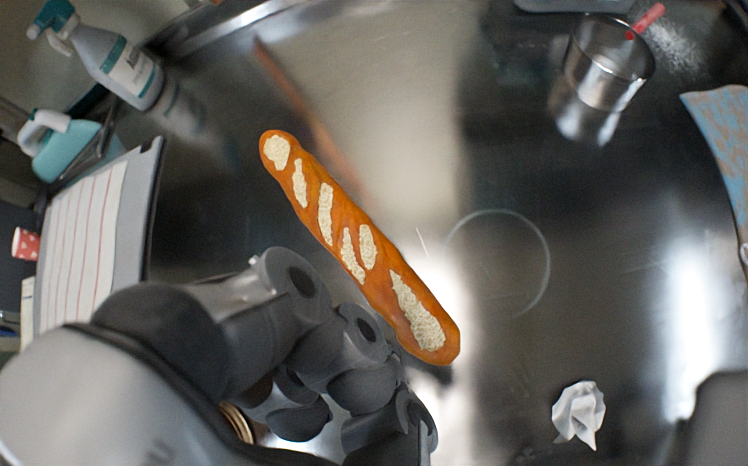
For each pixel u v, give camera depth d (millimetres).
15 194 759
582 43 208
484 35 253
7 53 252
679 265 149
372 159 248
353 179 248
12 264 500
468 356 186
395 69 269
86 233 351
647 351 143
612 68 203
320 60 301
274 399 80
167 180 322
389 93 262
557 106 214
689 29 179
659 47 191
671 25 189
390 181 238
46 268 389
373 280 194
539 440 152
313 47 311
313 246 241
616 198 181
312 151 268
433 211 222
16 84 330
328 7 329
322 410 86
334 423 197
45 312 360
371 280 194
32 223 507
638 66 174
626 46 177
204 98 345
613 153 189
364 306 217
